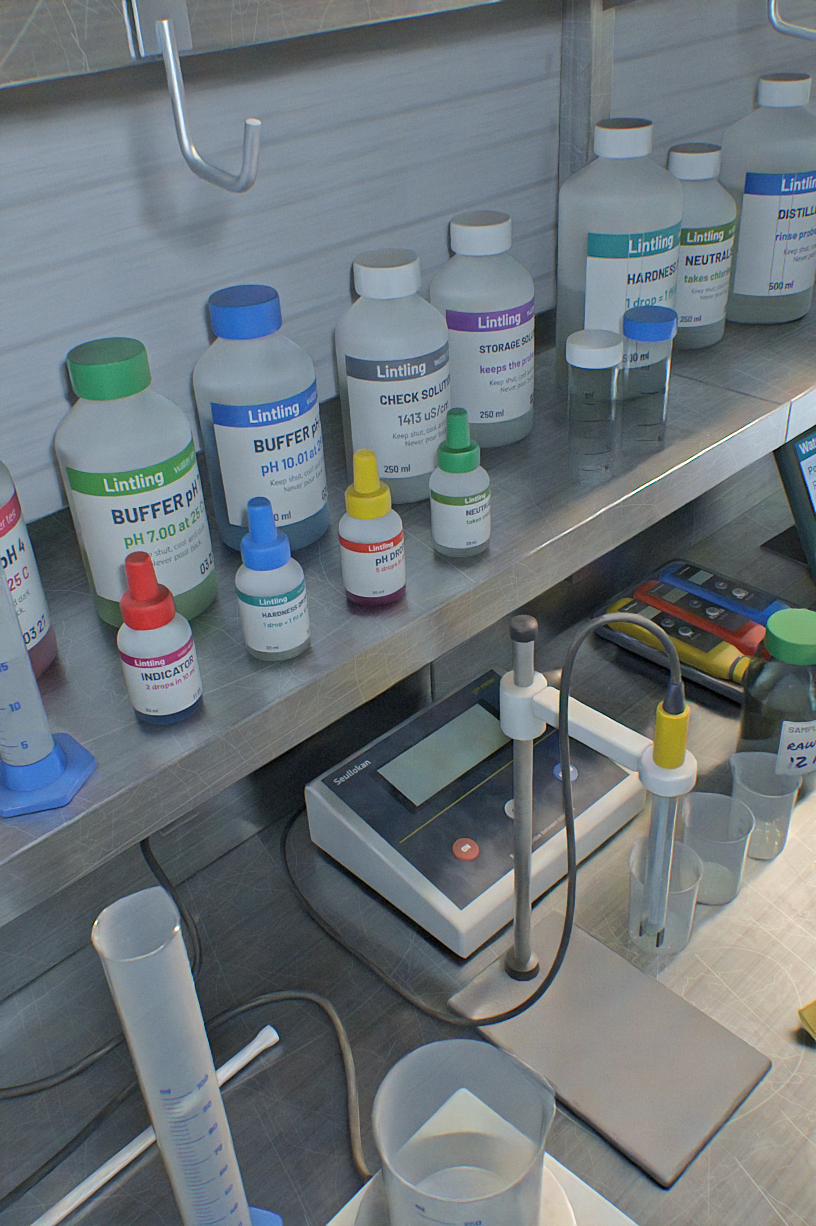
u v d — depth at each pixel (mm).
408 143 694
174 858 762
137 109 565
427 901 705
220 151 606
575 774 786
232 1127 624
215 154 605
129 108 562
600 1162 596
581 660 964
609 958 695
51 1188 600
